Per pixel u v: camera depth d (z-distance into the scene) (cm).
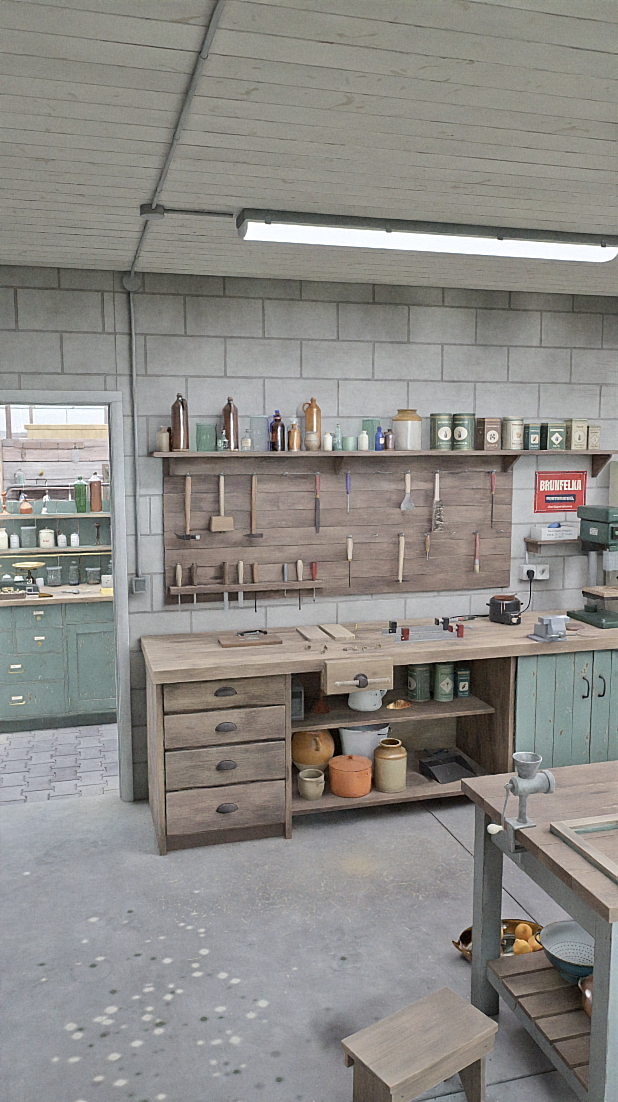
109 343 413.3
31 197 287.7
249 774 389.1
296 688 418.4
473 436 455.1
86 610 548.0
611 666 434.7
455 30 171.7
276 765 392.2
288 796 396.7
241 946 314.4
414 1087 218.4
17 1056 258.2
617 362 490.5
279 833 402.0
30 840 398.5
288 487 443.8
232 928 326.1
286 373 438.7
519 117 217.7
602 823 238.0
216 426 432.2
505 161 251.6
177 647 409.1
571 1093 243.2
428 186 276.2
